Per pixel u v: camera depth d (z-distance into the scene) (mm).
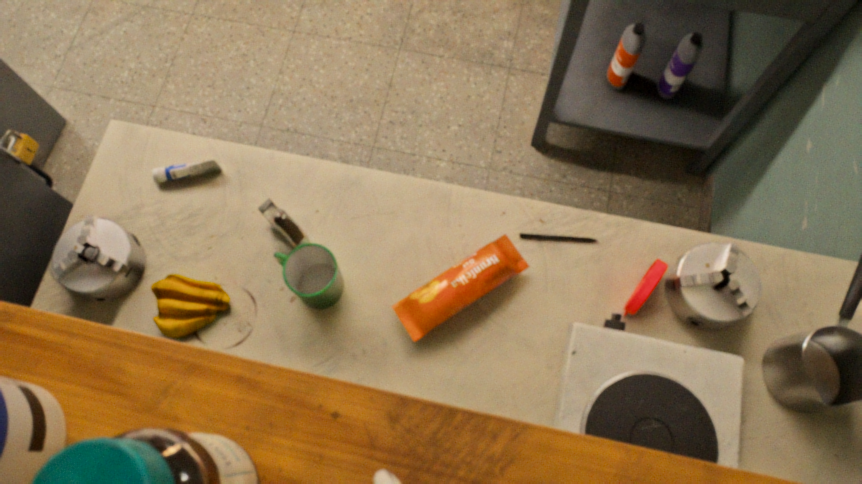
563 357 931
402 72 2182
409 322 941
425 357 953
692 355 884
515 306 975
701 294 913
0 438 383
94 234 968
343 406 464
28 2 2335
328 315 979
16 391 424
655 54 1964
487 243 1011
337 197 1046
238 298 993
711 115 1886
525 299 978
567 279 987
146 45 2254
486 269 927
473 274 924
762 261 986
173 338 975
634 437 840
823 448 892
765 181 1559
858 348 862
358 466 449
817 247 1258
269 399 467
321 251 939
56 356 483
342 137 2104
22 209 1011
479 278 924
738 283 890
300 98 2160
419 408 462
